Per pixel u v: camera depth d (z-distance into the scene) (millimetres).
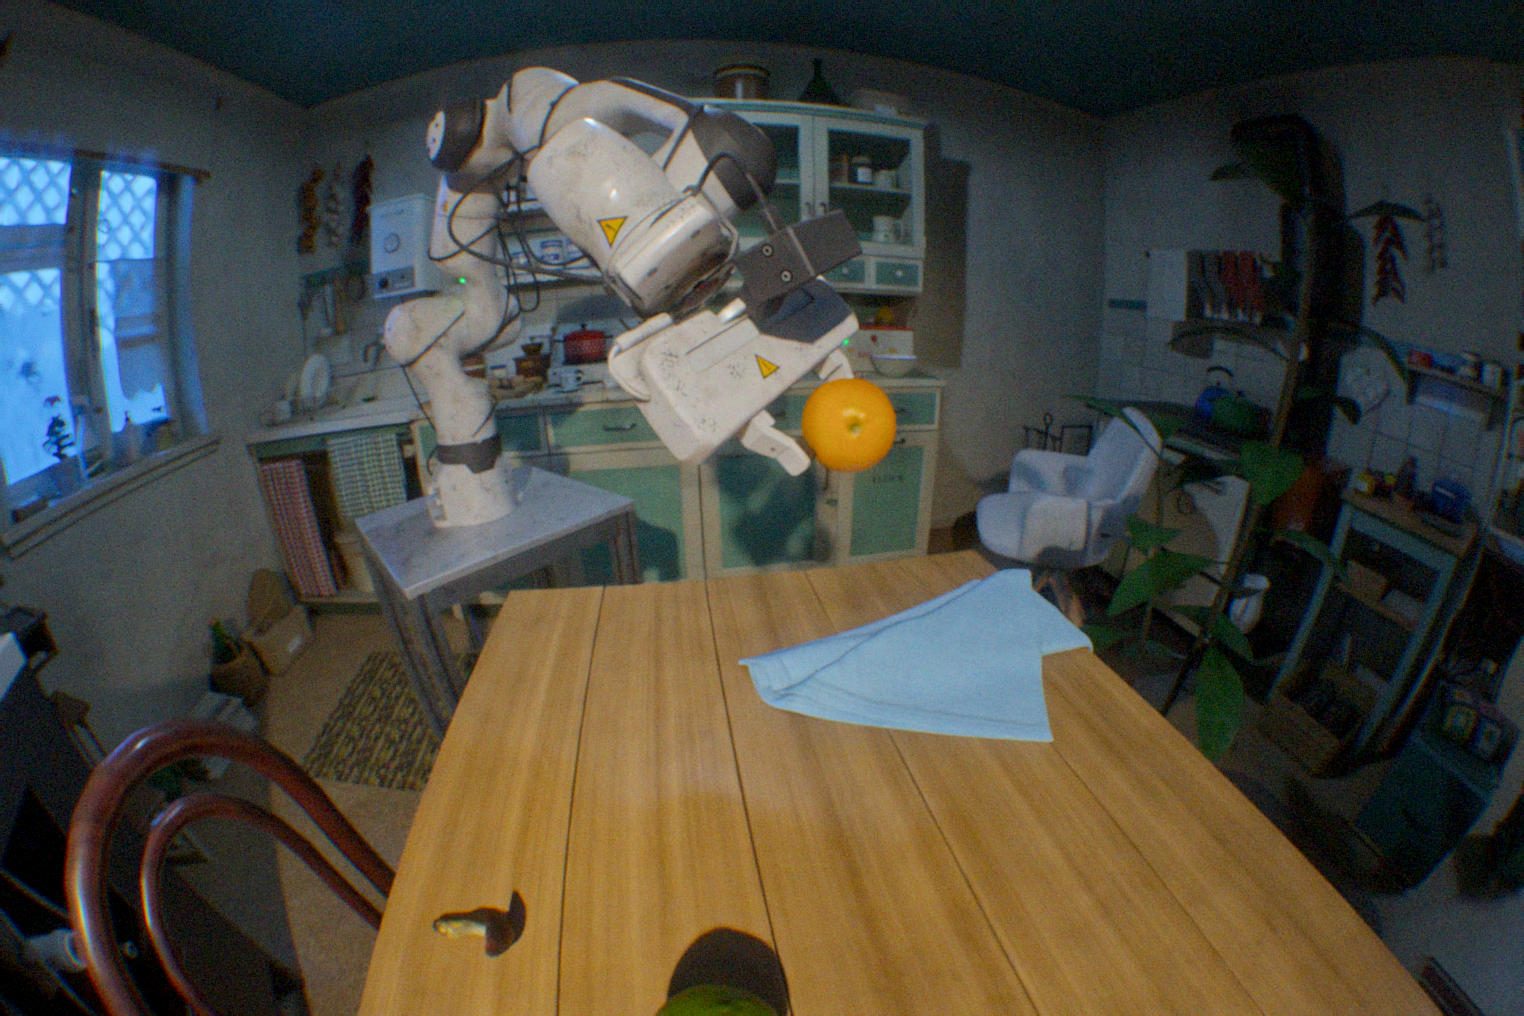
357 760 1058
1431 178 505
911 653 509
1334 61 650
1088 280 2409
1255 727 1065
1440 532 582
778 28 1608
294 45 870
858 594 672
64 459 489
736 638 583
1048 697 456
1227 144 1382
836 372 395
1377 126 637
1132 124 1890
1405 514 713
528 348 1902
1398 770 485
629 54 1688
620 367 292
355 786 974
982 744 408
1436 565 584
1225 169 469
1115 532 1234
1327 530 1062
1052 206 2238
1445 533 561
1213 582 1323
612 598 661
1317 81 799
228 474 1289
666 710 466
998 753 395
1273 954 134
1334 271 950
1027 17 1276
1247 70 1033
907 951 232
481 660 516
